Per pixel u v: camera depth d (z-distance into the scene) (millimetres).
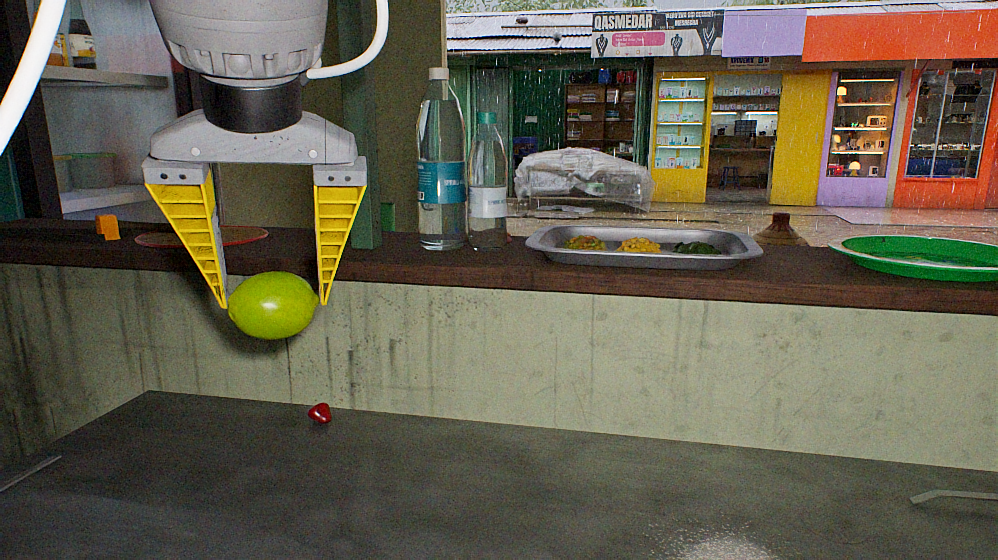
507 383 999
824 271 888
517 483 843
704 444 945
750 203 10546
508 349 985
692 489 830
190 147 433
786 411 920
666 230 1081
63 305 1139
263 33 373
